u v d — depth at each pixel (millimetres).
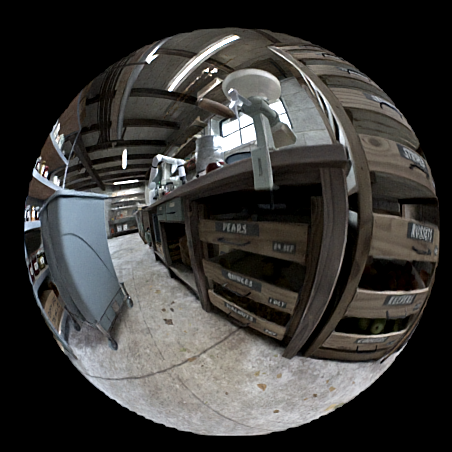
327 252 222
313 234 293
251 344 460
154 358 288
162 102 980
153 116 1273
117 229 4079
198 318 676
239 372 283
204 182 413
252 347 438
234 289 503
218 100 926
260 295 409
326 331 239
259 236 374
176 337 487
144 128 1533
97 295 312
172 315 674
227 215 1318
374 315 109
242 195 967
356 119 100
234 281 492
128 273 1190
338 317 216
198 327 595
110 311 367
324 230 222
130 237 3758
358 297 172
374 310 115
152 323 553
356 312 166
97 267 388
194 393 135
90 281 292
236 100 165
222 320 665
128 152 2197
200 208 635
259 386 185
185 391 136
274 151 226
